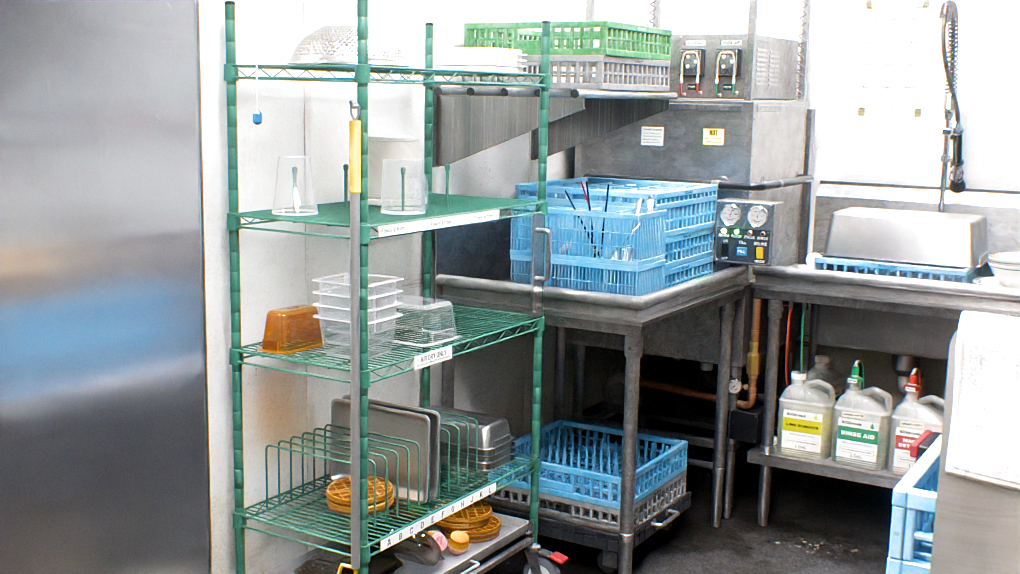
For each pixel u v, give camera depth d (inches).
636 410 134.72
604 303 133.39
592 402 191.70
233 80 110.95
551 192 147.06
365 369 107.49
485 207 125.26
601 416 195.20
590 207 134.93
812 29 180.33
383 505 119.47
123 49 53.30
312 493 131.90
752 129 157.17
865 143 178.47
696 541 158.60
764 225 152.51
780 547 157.02
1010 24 165.78
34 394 51.12
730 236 155.11
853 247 159.00
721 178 160.22
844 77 178.79
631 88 143.90
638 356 133.33
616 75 140.48
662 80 152.17
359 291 105.59
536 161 167.72
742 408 163.76
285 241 123.85
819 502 174.94
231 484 120.63
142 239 55.41
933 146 173.39
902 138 175.54
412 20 138.94
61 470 52.77
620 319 132.65
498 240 156.81
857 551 156.12
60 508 52.94
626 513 136.55
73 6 50.76
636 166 166.72
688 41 166.27
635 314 132.96
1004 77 167.11
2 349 49.51
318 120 126.36
